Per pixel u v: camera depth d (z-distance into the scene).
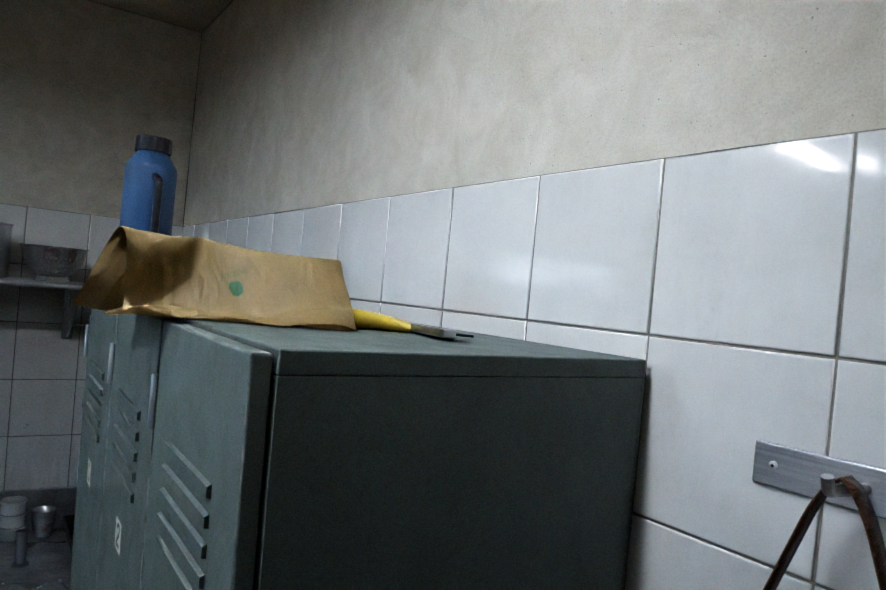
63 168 2.312
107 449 0.953
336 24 1.510
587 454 0.679
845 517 0.555
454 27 1.107
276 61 1.821
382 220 1.257
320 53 1.573
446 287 1.068
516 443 0.622
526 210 0.923
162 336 0.710
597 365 0.680
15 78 2.211
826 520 0.568
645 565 0.718
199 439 0.567
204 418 0.559
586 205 0.830
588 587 0.692
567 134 0.871
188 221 2.498
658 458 0.715
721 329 0.666
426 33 1.180
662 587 0.698
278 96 1.787
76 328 2.361
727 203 0.670
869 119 0.566
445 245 1.079
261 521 0.488
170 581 0.615
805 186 0.606
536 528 0.643
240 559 0.478
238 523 0.476
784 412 0.606
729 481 0.646
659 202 0.741
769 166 0.636
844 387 0.565
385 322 0.814
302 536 0.501
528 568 0.640
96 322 1.138
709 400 0.671
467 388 0.584
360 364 0.522
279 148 1.751
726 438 0.652
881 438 0.538
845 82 0.584
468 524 0.594
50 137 2.282
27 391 2.282
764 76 0.648
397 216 1.212
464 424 0.585
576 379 0.664
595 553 0.695
